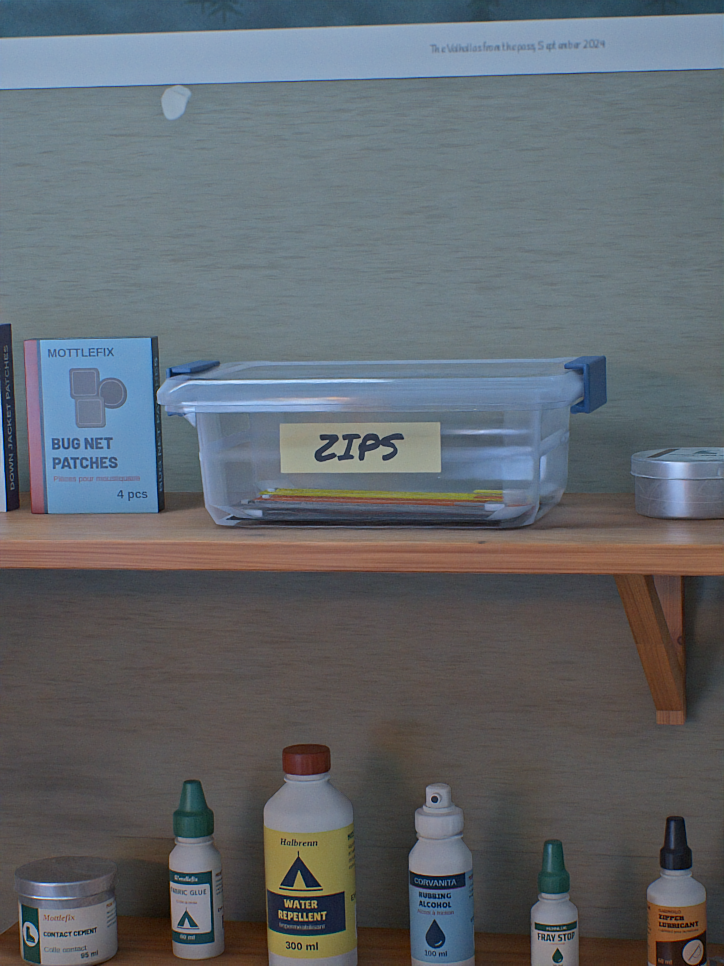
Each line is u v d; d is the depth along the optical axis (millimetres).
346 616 1790
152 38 1769
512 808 1777
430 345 1749
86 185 1797
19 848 1877
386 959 1737
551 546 1500
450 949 1686
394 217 1744
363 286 1755
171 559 1561
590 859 1768
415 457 1555
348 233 1753
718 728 1733
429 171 1733
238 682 1816
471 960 1699
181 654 1825
